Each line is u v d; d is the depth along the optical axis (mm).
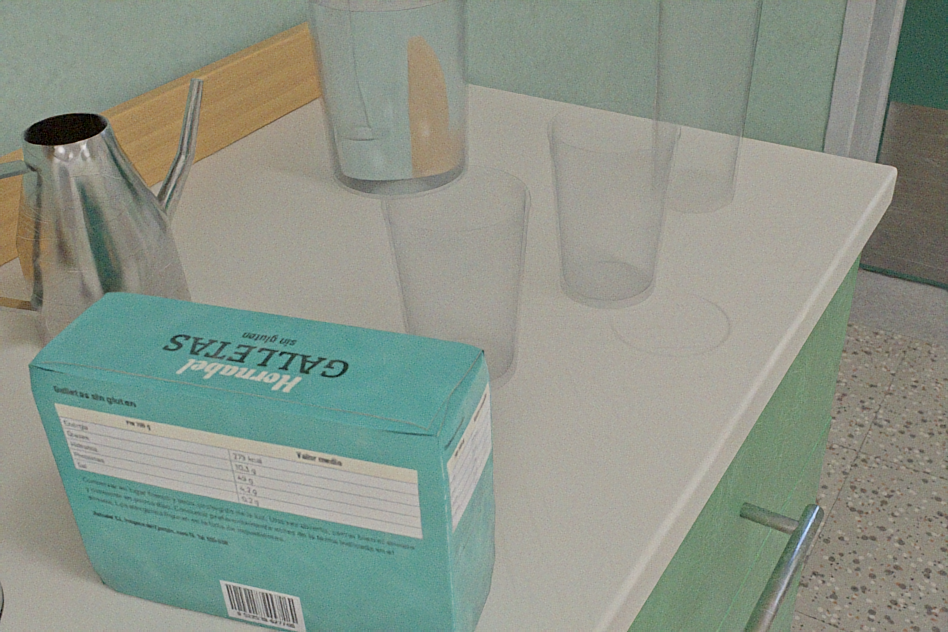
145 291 557
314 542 369
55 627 413
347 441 337
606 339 565
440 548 352
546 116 826
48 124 550
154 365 363
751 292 600
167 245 568
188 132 574
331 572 376
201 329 381
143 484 381
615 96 1502
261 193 729
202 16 794
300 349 368
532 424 507
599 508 457
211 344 372
